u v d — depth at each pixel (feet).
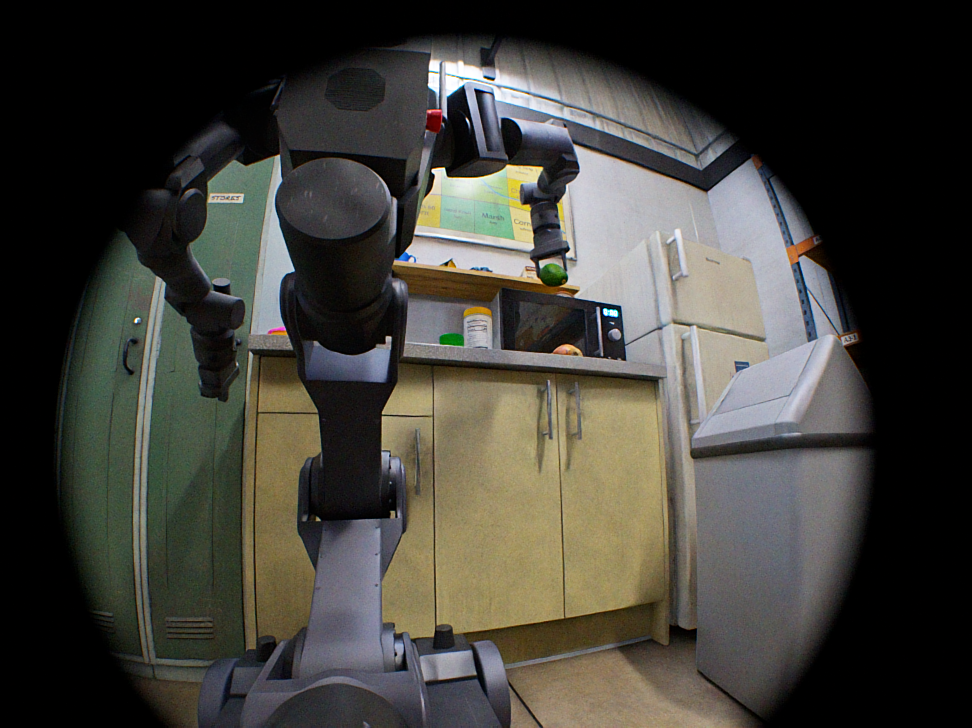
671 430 3.933
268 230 3.306
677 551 3.806
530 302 3.980
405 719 1.138
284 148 1.374
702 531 2.955
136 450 2.835
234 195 3.235
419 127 1.397
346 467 2.077
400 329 1.714
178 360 2.996
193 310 2.093
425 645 2.363
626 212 6.549
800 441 2.002
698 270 4.078
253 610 2.609
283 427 2.802
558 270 3.293
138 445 2.844
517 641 3.346
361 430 2.005
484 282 5.002
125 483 2.784
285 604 2.676
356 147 1.352
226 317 2.134
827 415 2.038
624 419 3.643
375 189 1.093
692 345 3.709
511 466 3.271
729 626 2.541
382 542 2.088
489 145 1.975
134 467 2.818
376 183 1.097
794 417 2.052
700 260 4.112
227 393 2.731
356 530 2.046
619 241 6.407
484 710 1.832
